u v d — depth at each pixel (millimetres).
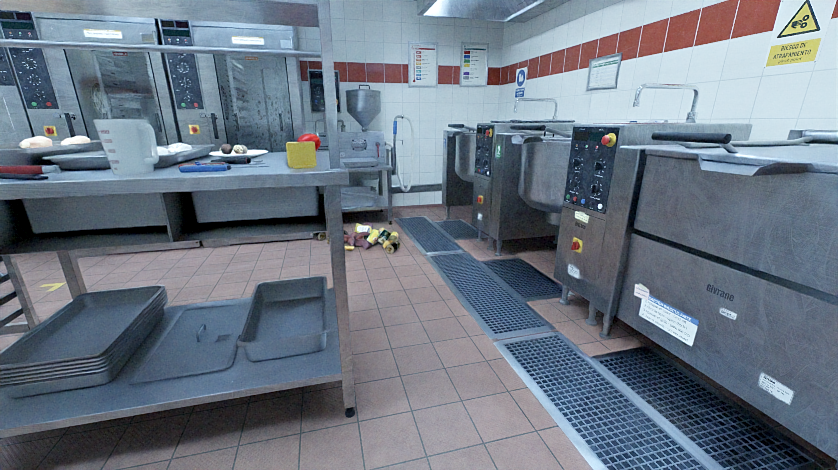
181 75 2677
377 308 2078
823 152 1174
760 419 1293
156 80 2643
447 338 1788
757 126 1804
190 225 1172
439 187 4460
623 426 1267
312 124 3895
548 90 3397
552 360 1613
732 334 1200
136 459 1150
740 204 1110
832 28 1515
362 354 1667
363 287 2343
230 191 1159
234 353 1342
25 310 1492
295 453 1170
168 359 1317
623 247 1580
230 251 3006
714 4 1948
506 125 2674
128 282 2429
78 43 808
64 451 1179
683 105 2160
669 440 1207
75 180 864
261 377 1224
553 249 3023
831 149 1295
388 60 3892
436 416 1315
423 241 3224
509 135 2534
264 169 1047
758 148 1351
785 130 1697
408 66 3954
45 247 990
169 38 2593
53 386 1142
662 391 1431
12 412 1079
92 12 961
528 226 2804
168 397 1137
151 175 937
